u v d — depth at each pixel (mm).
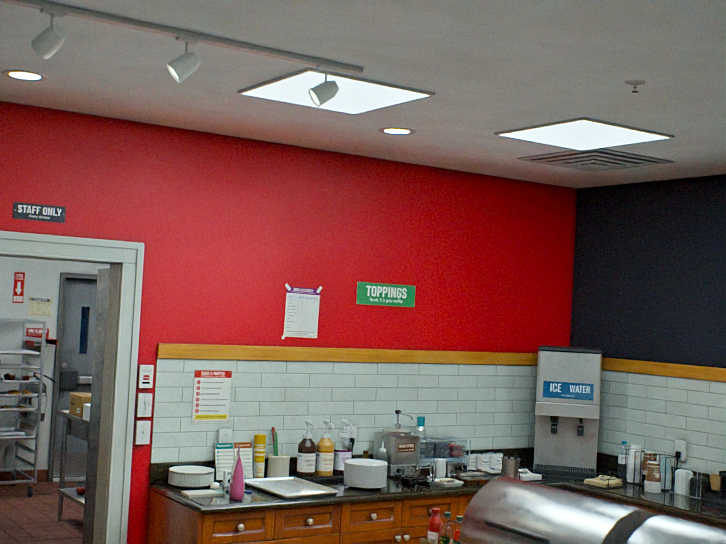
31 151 4926
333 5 3047
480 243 6477
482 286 6485
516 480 3550
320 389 5813
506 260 6597
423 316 6227
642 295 6414
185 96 4513
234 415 5514
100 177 5114
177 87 4332
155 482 5251
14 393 9295
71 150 5033
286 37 3437
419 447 5949
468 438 6411
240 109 4748
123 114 5034
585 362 6177
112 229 5148
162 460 5287
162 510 5092
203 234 5423
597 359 6164
